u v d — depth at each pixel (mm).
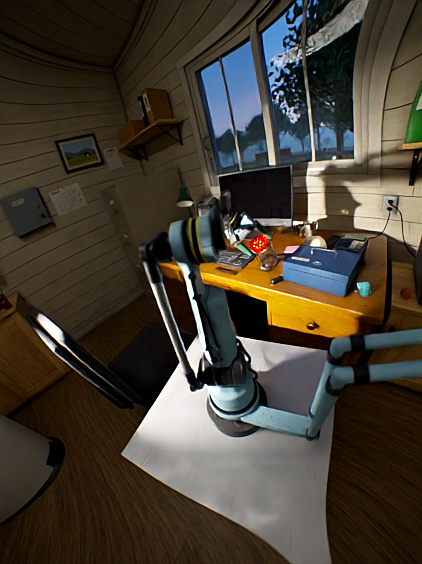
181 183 1784
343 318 624
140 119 1668
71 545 608
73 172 1560
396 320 713
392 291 748
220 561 515
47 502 723
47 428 1077
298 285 732
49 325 464
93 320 2033
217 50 916
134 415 1135
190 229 241
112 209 1589
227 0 755
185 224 252
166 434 447
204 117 1276
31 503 728
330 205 1089
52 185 1457
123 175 1930
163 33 1024
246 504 285
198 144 1431
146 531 602
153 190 1590
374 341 190
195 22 883
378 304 547
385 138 709
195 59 1024
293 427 336
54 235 1580
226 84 1038
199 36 918
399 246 922
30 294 1512
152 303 2210
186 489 327
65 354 433
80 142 1511
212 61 986
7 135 1093
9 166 1157
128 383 849
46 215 1436
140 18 1046
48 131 1286
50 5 922
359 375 166
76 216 1691
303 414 421
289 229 1197
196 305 279
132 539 589
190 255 251
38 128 1223
